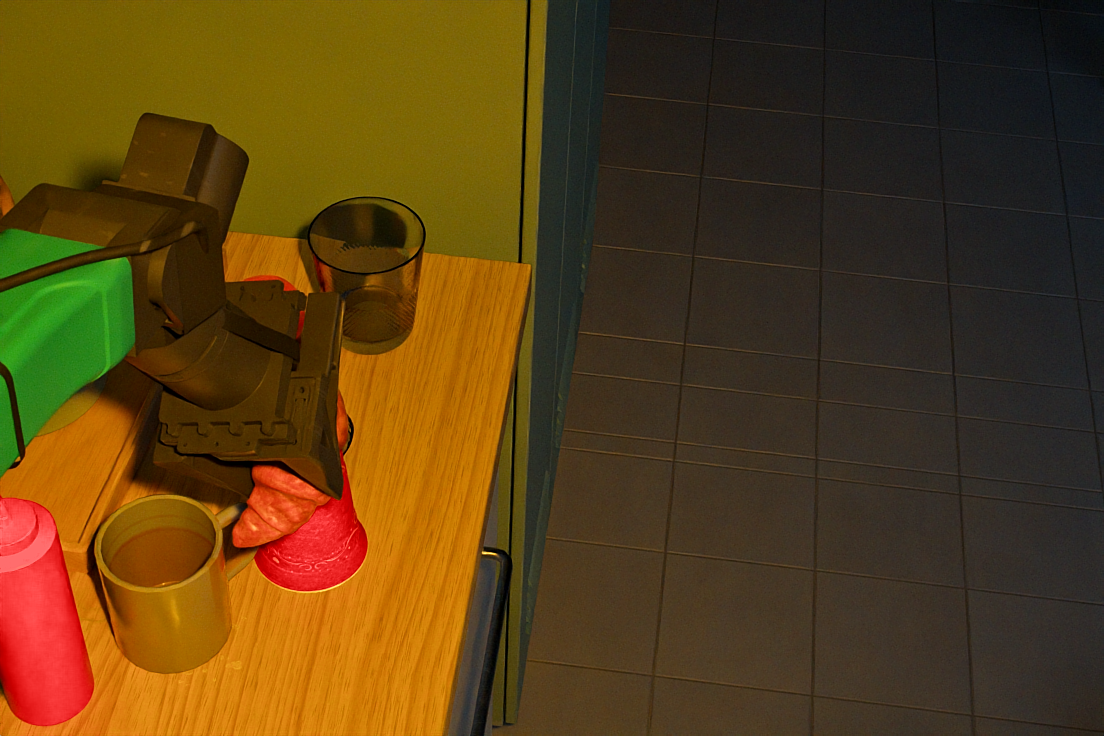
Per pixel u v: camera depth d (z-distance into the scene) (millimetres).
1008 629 2302
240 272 1431
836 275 2775
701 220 2858
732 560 2369
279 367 971
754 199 2900
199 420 977
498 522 1797
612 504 2429
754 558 2371
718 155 2978
